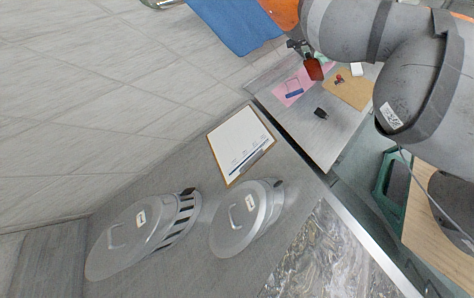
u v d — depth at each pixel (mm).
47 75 288
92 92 340
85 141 368
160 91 437
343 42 192
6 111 273
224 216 331
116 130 403
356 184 1130
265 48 657
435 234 416
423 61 121
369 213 777
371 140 1349
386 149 1172
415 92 112
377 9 177
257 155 511
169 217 357
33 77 278
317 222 397
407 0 1201
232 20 429
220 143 557
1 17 235
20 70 266
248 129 590
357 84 721
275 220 398
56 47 282
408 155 1248
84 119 350
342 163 1233
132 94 394
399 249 623
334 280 331
